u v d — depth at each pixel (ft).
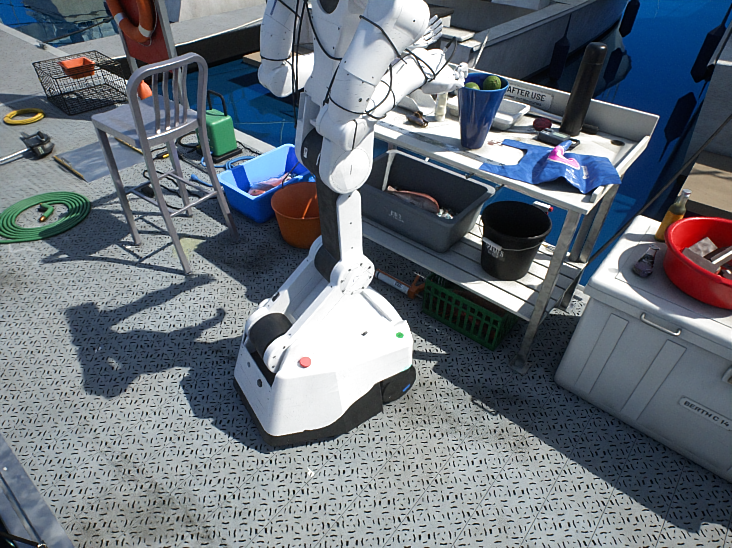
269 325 5.363
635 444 5.960
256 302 7.813
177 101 6.890
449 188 7.843
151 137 6.942
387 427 6.103
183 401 6.364
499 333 6.860
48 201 10.021
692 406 5.404
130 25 12.006
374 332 5.686
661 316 5.038
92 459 5.741
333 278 5.154
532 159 5.513
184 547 5.016
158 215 9.705
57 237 9.101
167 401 6.366
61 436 5.963
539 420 6.204
